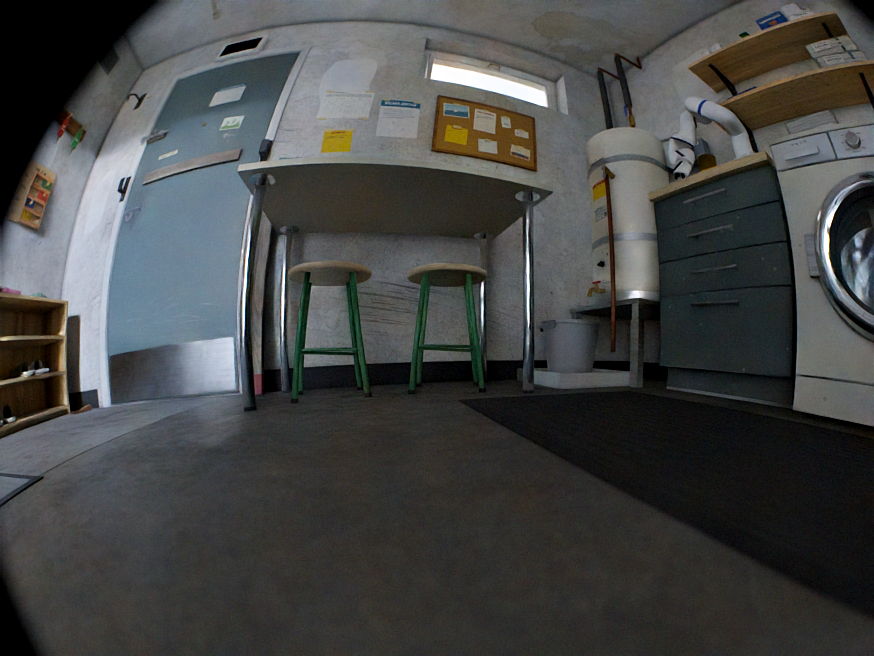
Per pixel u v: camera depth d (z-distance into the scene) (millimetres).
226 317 1062
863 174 284
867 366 440
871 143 221
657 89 1284
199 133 733
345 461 388
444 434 540
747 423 574
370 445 465
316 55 870
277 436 492
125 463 263
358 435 521
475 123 1339
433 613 149
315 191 808
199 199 864
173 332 943
